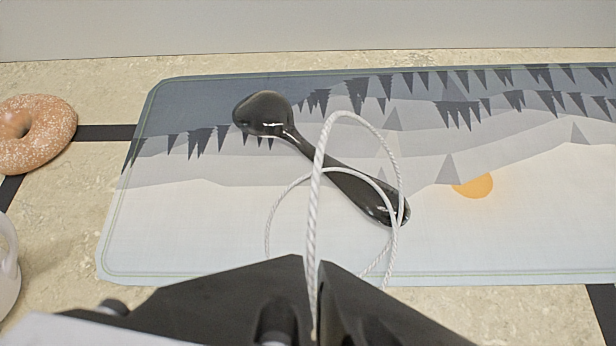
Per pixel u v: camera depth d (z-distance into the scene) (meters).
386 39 0.316
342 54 0.328
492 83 0.292
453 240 0.222
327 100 0.294
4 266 0.203
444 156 0.257
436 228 0.227
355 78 0.306
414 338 0.064
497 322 0.197
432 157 0.257
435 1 0.280
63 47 0.338
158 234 0.238
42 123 0.271
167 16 0.303
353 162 0.259
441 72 0.303
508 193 0.237
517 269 0.210
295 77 0.311
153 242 0.235
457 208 0.234
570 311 0.197
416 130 0.271
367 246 0.224
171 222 0.242
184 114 0.296
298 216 0.238
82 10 0.299
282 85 0.307
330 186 0.249
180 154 0.273
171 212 0.246
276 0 0.286
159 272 0.224
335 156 0.263
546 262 0.211
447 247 0.220
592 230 0.219
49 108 0.280
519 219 0.227
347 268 0.217
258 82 0.311
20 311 0.218
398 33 0.310
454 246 0.220
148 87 0.321
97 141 0.290
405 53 0.323
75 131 0.293
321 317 0.091
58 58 0.351
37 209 0.258
